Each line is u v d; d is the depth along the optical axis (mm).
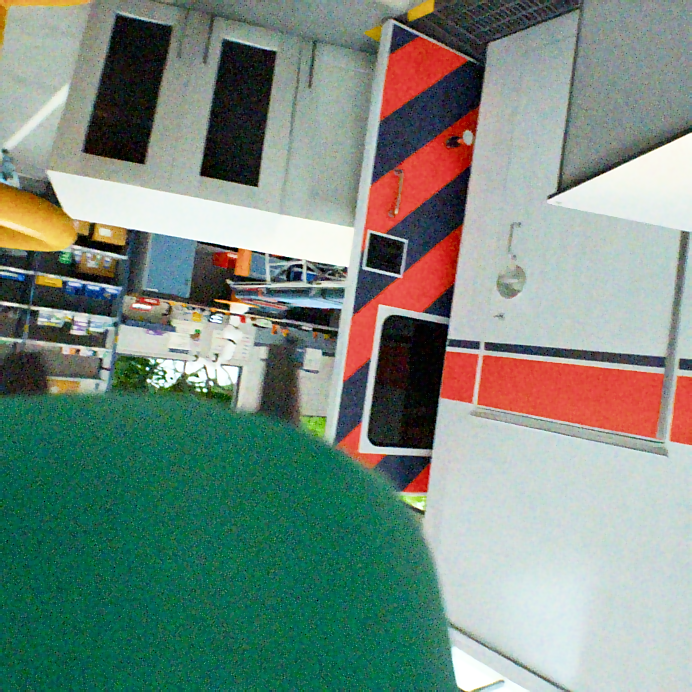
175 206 2173
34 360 88
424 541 64
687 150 797
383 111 2148
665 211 1067
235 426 58
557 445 1819
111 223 2348
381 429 8913
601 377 1742
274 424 61
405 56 2186
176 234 2393
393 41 2158
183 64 2227
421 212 2250
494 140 2164
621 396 1691
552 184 1954
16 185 4909
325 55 2385
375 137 2136
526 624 1820
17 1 1613
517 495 1901
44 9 2447
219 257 7399
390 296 2194
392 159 2175
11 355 87
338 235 2280
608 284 1764
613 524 1661
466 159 2348
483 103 2228
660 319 1638
